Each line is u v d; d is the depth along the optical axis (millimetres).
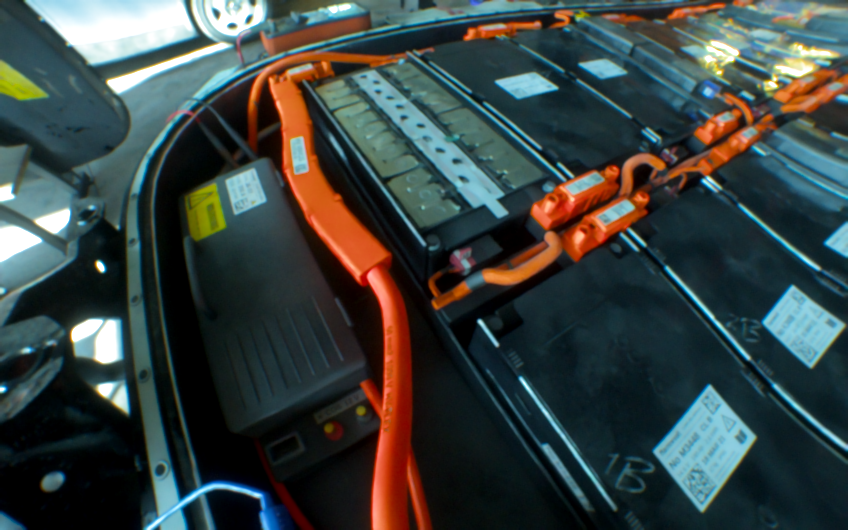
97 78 1202
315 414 269
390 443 173
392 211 324
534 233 347
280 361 250
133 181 318
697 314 257
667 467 192
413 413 317
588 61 506
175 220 348
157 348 223
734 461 193
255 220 324
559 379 227
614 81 472
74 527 161
